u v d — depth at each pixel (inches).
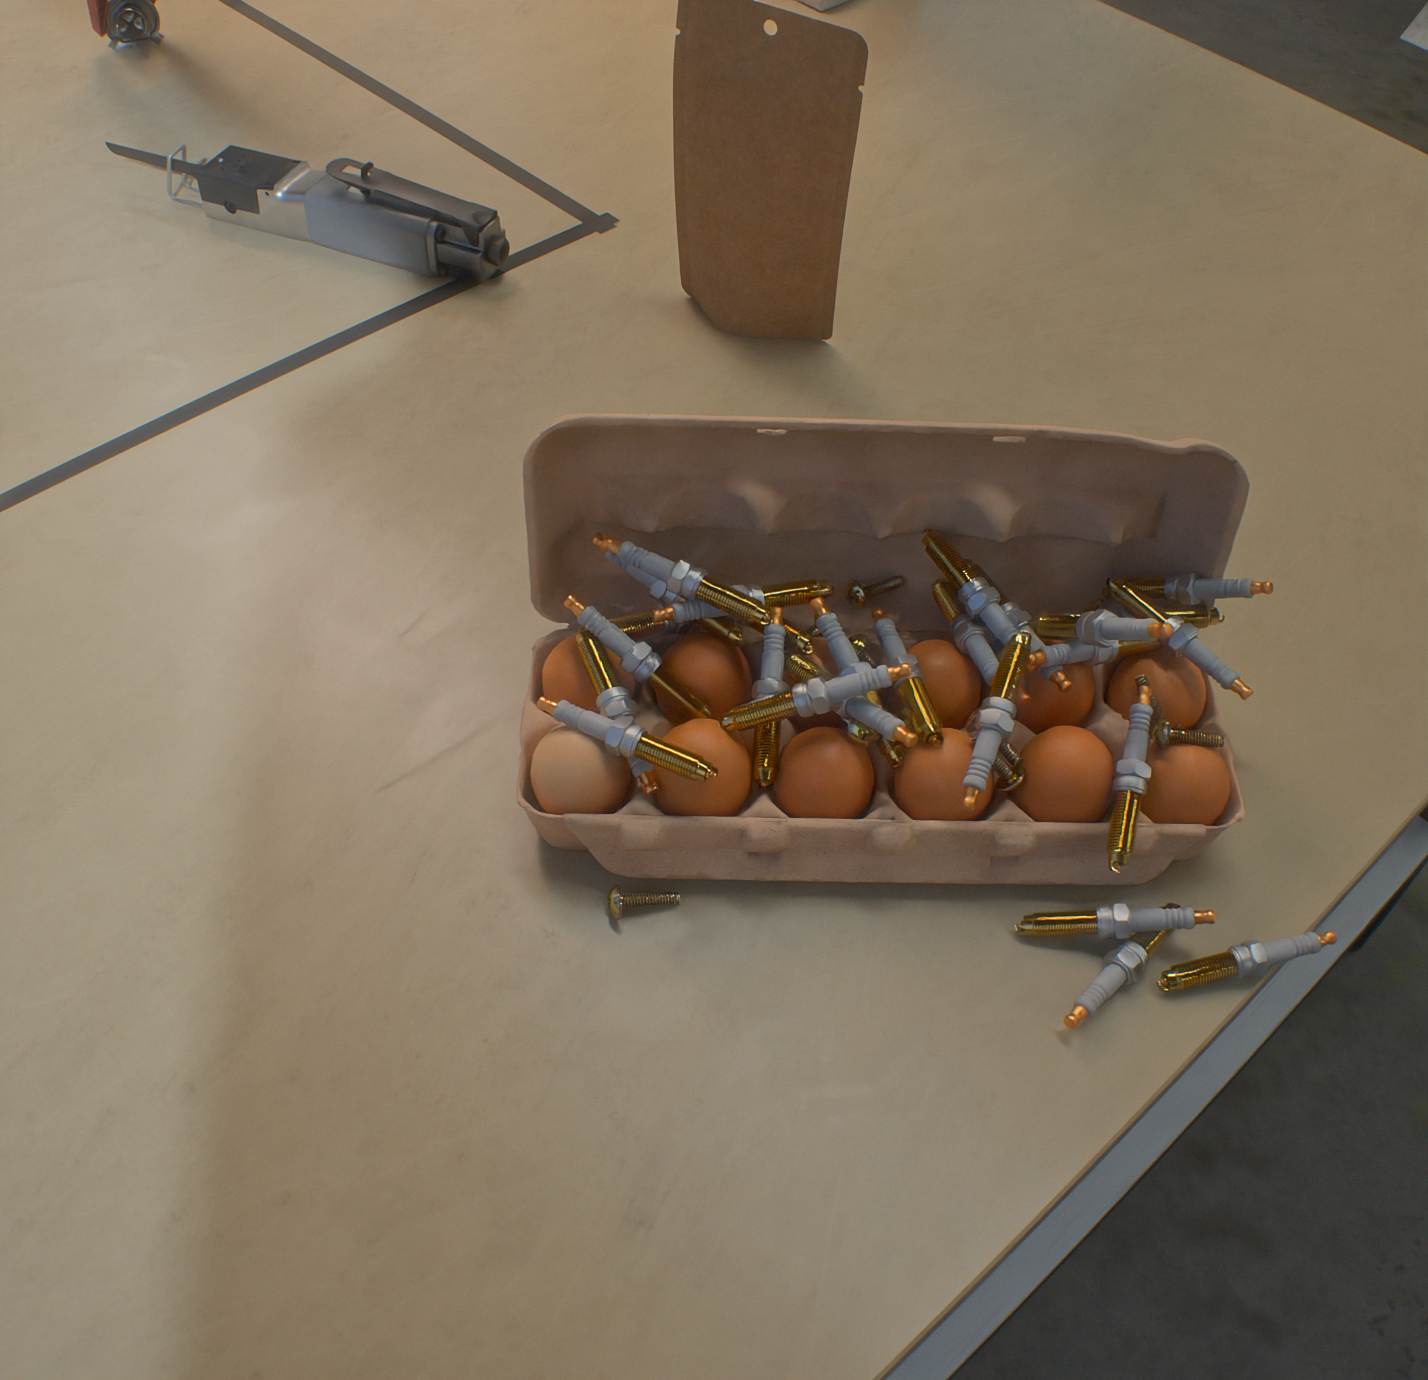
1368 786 24.81
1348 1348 46.64
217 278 33.94
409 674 26.09
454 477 29.48
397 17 43.00
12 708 25.42
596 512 24.62
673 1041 21.58
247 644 26.49
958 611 24.16
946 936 22.81
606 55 41.43
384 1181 20.08
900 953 22.60
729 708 23.86
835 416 30.92
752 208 30.25
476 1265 19.34
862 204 36.39
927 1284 19.27
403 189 33.05
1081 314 33.55
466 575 27.70
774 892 23.29
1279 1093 52.77
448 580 27.61
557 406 30.97
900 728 21.84
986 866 22.91
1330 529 29.02
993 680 22.98
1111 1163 41.69
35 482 29.24
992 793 23.46
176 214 35.77
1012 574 25.56
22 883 23.08
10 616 26.85
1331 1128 51.89
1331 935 22.30
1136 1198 50.23
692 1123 20.75
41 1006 21.67
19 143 38.19
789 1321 18.93
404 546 28.18
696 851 22.83
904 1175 20.27
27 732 25.08
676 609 23.32
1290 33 110.22
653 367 31.89
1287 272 35.02
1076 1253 48.95
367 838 23.81
